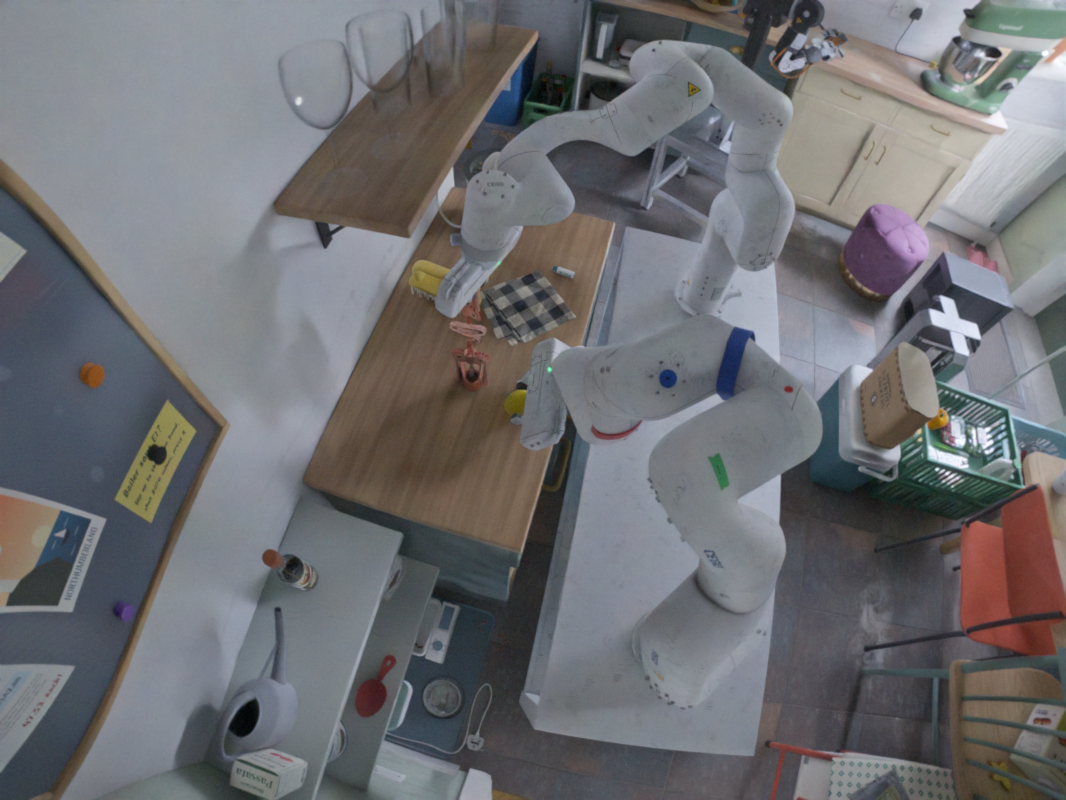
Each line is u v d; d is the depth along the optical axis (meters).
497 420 1.026
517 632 1.686
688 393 0.527
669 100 0.661
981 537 1.411
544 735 1.537
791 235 2.585
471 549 1.046
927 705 1.564
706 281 1.111
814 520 1.897
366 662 1.067
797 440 0.452
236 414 0.701
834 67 1.883
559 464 1.958
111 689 0.488
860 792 1.042
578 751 1.516
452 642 1.656
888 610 1.736
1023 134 2.107
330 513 0.952
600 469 1.026
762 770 1.482
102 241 0.390
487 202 0.708
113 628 0.489
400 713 1.437
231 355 0.655
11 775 0.400
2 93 0.285
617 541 0.964
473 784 1.261
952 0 1.845
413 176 0.668
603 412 0.652
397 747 1.454
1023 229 2.454
